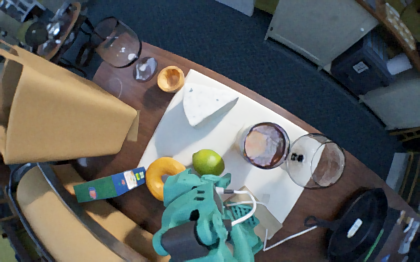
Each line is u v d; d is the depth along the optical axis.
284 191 0.345
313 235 0.332
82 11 0.896
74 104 0.175
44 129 0.134
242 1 1.217
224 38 1.369
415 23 0.311
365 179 0.334
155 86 0.374
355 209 0.324
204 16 1.397
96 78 0.386
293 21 0.953
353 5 0.504
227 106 0.324
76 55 1.453
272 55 1.341
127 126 0.349
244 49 1.354
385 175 1.197
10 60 0.097
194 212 0.146
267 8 1.321
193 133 0.363
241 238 0.191
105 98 0.252
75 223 0.199
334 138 1.266
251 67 1.339
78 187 0.234
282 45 1.342
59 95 0.141
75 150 0.209
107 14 1.477
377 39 0.718
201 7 1.409
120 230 0.267
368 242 0.284
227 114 0.363
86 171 0.368
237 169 0.353
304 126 0.354
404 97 0.700
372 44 0.717
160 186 0.328
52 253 0.134
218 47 1.364
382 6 0.413
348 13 0.585
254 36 1.360
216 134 0.361
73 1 1.281
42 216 0.158
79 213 0.217
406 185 0.803
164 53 0.380
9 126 0.072
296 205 0.341
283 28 1.086
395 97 0.797
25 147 0.104
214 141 0.360
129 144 0.367
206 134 0.361
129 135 0.369
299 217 0.338
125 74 0.381
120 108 0.294
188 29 1.392
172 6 1.426
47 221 0.160
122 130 0.338
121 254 0.200
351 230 0.318
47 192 0.200
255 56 1.345
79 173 0.369
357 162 0.340
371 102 1.107
